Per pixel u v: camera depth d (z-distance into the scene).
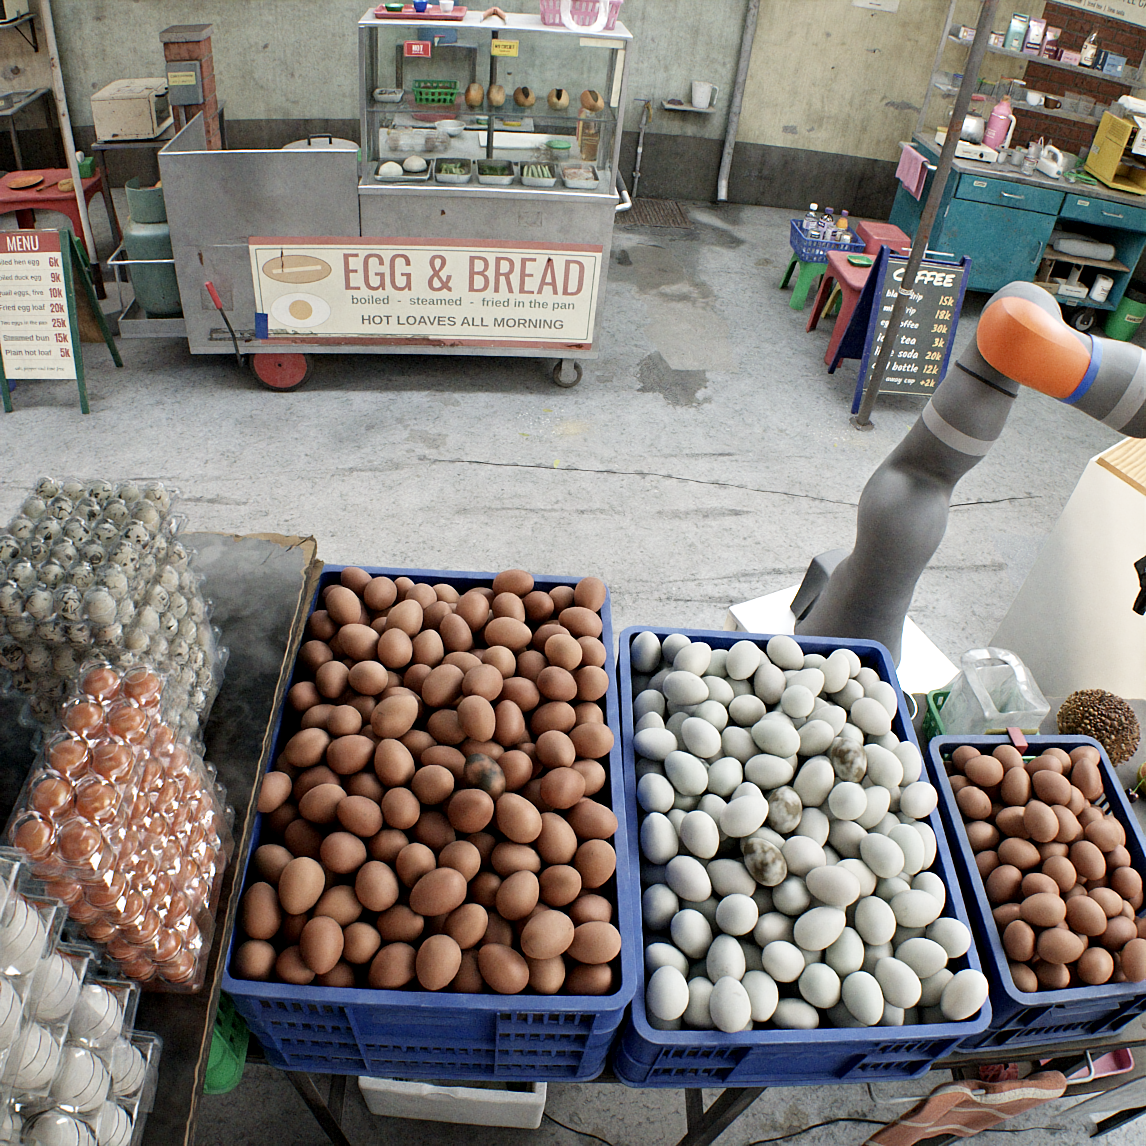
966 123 4.013
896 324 3.295
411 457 3.166
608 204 2.992
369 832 0.884
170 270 3.208
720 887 0.992
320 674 1.021
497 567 2.786
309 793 0.901
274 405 3.340
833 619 1.745
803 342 4.148
